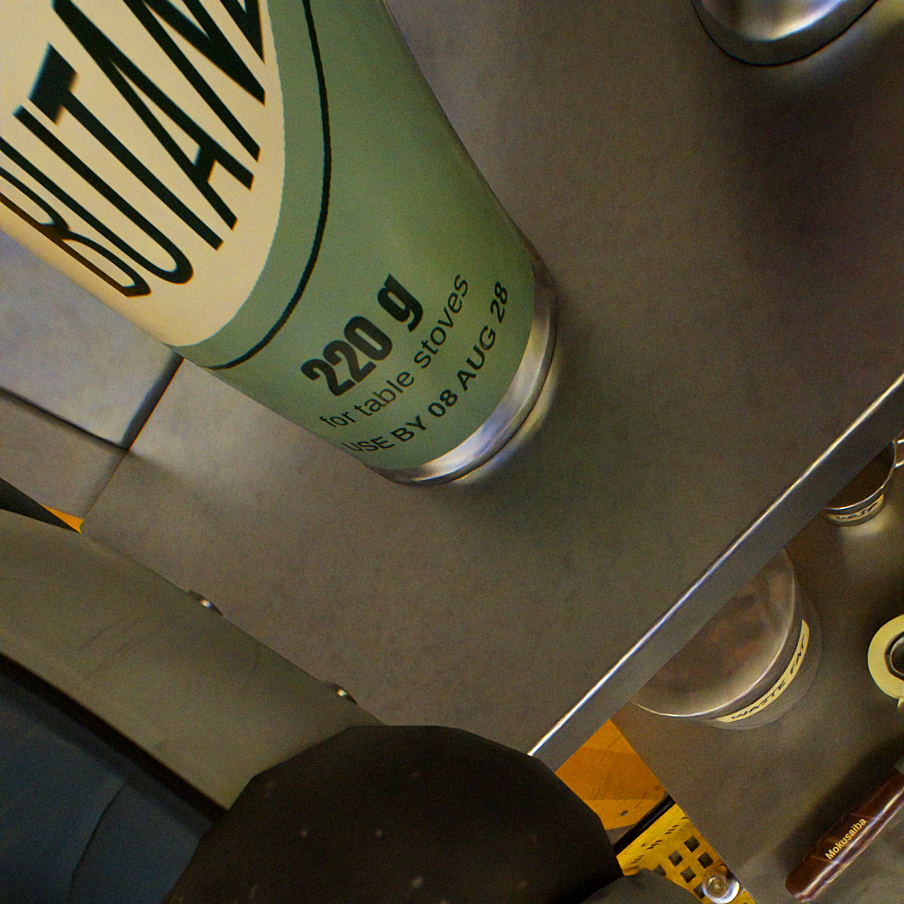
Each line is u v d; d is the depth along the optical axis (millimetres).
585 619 162
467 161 138
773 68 146
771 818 519
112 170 100
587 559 162
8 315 194
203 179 103
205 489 210
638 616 157
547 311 161
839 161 141
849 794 499
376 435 154
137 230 105
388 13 125
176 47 98
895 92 138
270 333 121
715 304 151
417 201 123
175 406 214
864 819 470
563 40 164
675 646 170
